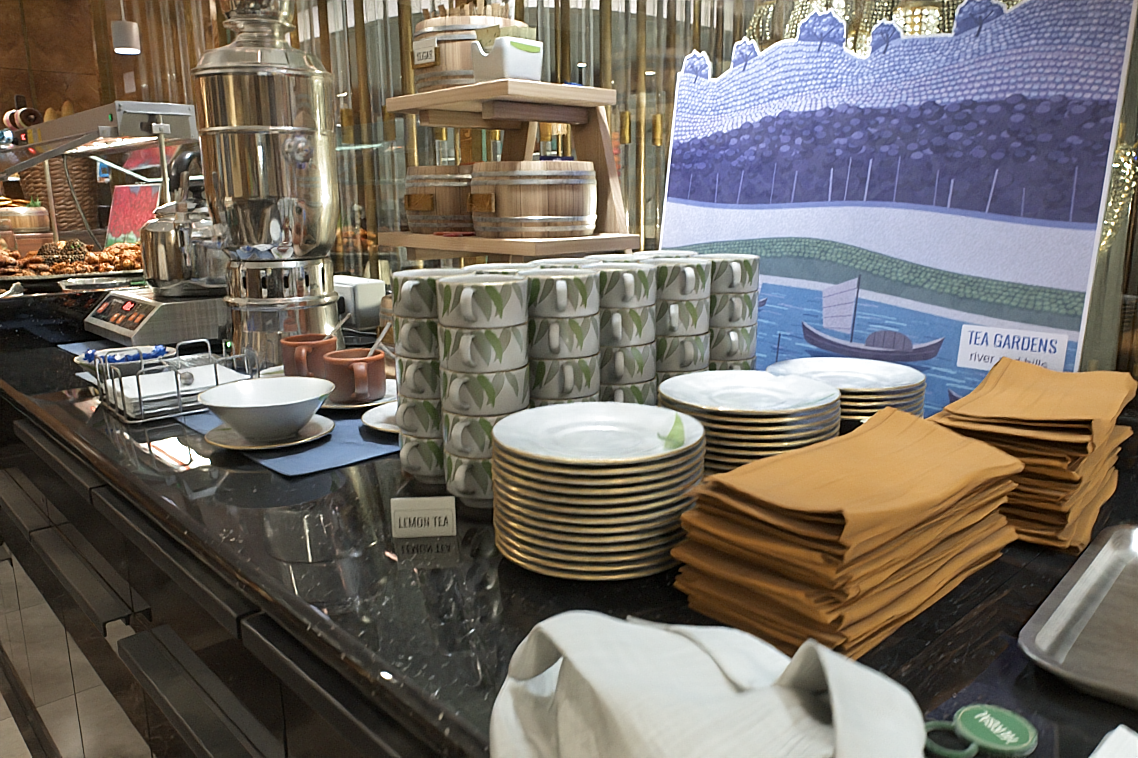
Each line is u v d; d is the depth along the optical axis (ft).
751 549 1.864
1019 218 3.168
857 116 3.633
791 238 3.871
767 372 2.977
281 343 4.360
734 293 3.386
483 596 2.113
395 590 2.150
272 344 4.755
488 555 2.351
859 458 2.142
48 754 6.029
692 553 1.996
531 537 2.135
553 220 3.961
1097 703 1.648
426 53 4.215
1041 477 2.339
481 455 2.621
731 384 2.910
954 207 3.340
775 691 1.316
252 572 2.275
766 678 1.471
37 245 9.622
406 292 2.683
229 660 2.734
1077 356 3.031
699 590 2.009
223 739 2.795
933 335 3.404
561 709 1.396
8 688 6.846
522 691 1.567
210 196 4.648
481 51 3.940
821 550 1.748
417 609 2.050
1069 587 1.985
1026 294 3.152
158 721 3.528
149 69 11.523
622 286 2.932
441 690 1.715
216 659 2.831
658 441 2.265
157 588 3.231
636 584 2.168
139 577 3.401
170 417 3.857
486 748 1.542
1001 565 2.255
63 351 5.542
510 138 4.856
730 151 4.111
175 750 3.398
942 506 1.929
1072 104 3.037
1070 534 2.347
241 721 2.738
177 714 2.936
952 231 3.346
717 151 4.167
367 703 1.925
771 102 3.942
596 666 1.362
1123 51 2.922
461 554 2.360
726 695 1.378
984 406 2.617
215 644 2.815
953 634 1.909
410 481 2.964
